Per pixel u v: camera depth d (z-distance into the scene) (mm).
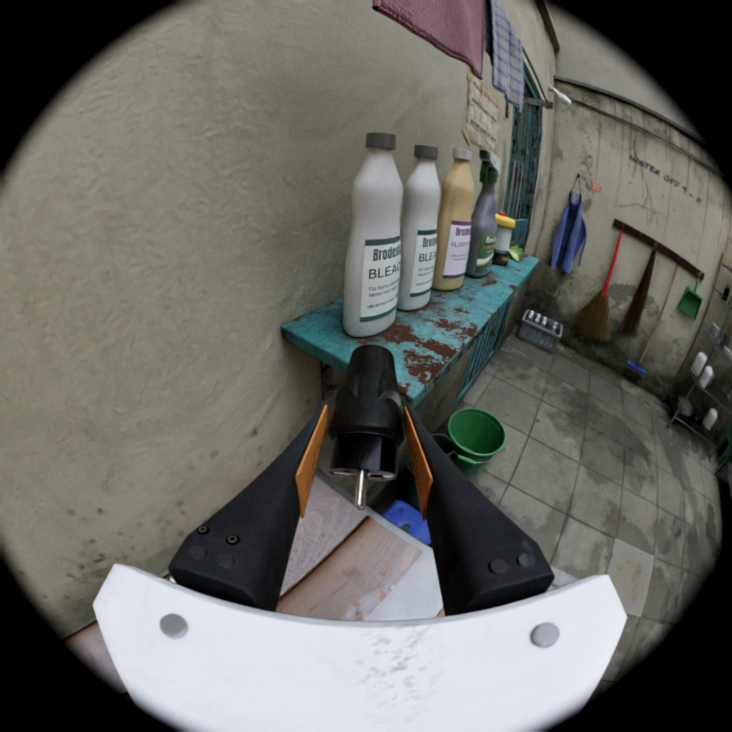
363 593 335
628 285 1716
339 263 409
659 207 1148
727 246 662
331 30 172
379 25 198
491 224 498
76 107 59
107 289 177
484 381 1937
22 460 120
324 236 363
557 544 974
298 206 308
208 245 246
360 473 144
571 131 1379
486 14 138
